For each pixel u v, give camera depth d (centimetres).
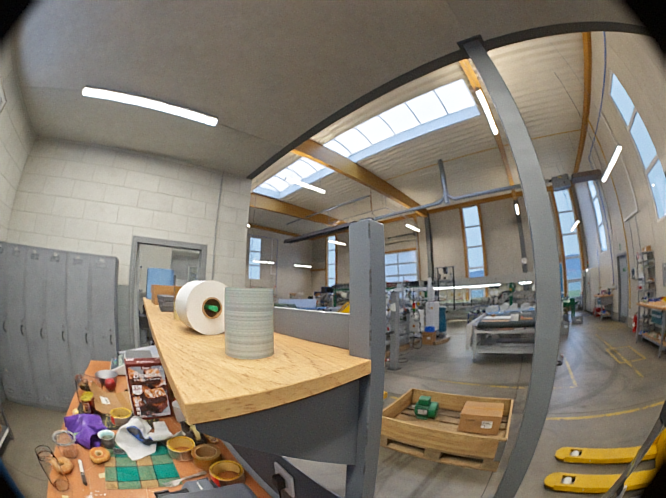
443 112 641.1
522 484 77.1
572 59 222.0
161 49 109.1
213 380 21.0
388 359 475.9
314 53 143.9
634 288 255.2
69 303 146.2
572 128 454.2
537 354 83.1
